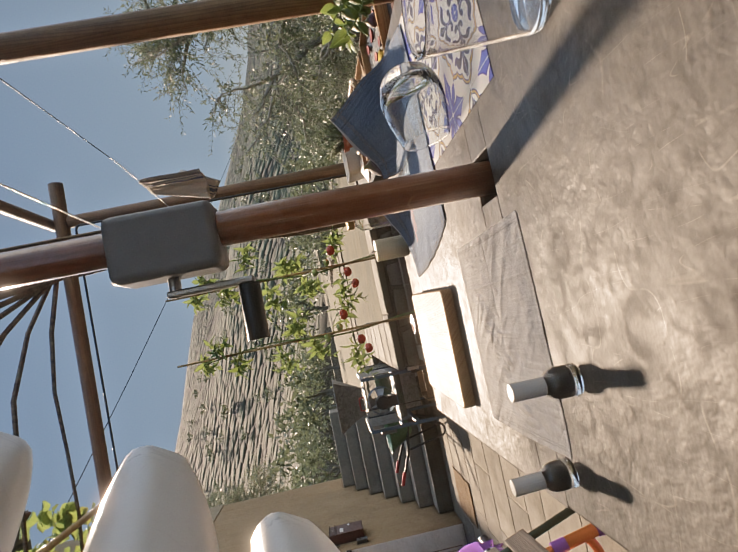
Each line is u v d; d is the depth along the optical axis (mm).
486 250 680
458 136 703
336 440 7769
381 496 7004
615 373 428
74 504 3266
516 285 601
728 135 271
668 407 367
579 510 555
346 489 7611
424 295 1047
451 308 901
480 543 1801
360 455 7479
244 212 601
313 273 3345
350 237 6229
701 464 344
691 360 334
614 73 352
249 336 600
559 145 443
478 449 4285
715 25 265
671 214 325
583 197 422
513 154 539
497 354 722
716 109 275
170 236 579
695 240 309
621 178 367
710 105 278
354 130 1089
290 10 1666
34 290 3175
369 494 7189
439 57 713
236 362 3342
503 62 519
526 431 667
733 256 283
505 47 508
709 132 282
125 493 61
